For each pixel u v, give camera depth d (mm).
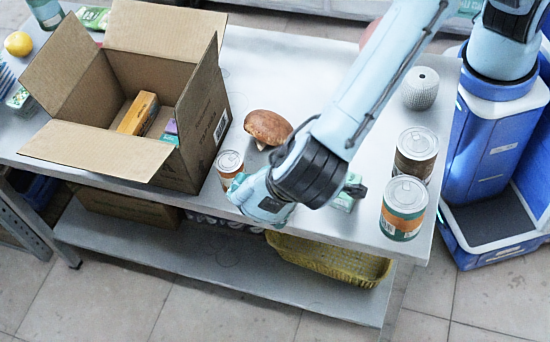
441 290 1675
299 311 1681
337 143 632
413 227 914
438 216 1689
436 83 1071
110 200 1576
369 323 1419
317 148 630
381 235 969
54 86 992
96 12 1400
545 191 1472
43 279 1835
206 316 1703
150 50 1062
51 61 982
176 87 1127
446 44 2282
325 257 1535
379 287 1472
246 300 1719
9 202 1468
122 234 1651
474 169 1451
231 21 2506
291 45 1276
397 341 1600
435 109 1122
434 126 1097
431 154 931
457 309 1636
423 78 1078
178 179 1020
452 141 1444
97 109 1122
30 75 941
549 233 1576
